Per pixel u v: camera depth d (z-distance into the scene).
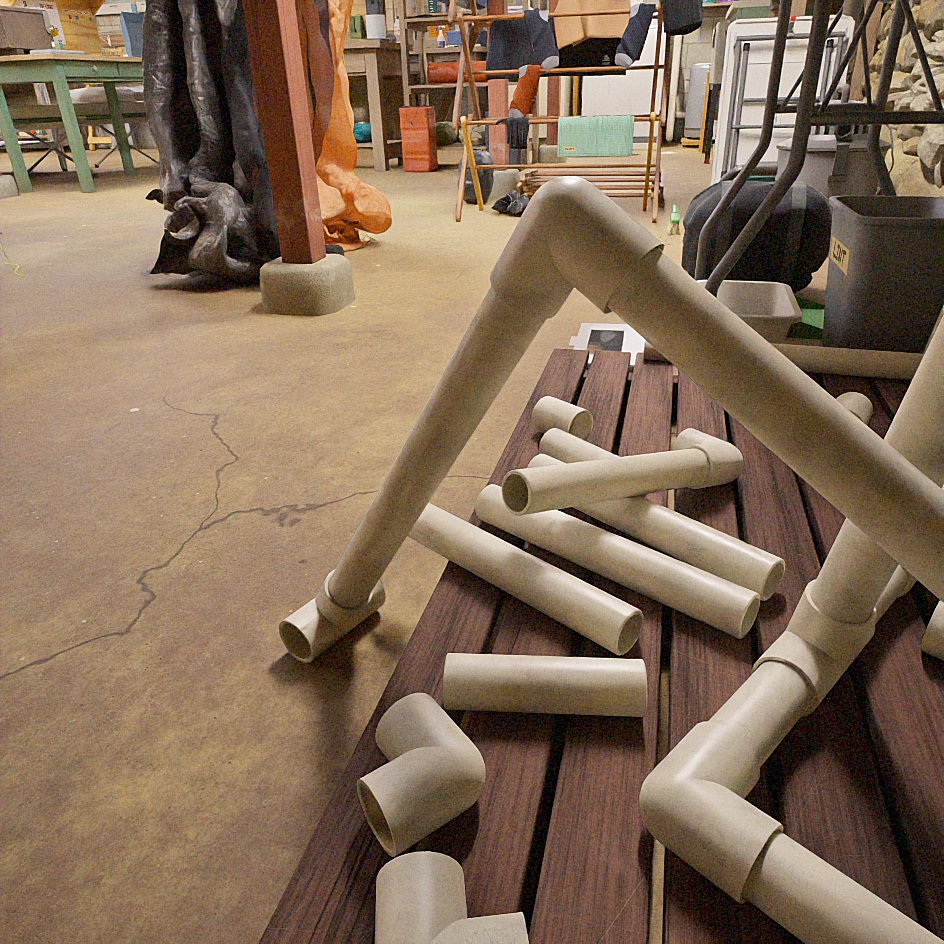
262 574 0.868
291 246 1.864
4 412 1.345
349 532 0.946
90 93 5.568
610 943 0.399
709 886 0.426
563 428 0.934
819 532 0.760
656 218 2.969
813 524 0.790
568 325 1.740
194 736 0.651
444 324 1.775
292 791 0.597
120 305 2.024
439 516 0.726
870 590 0.498
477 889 0.428
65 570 0.887
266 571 0.873
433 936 0.359
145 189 4.611
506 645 0.615
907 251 1.248
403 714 0.488
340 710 0.674
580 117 3.138
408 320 1.814
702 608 0.614
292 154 1.751
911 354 1.112
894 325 1.320
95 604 0.825
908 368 1.106
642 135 6.331
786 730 0.492
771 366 0.377
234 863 0.542
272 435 1.222
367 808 0.465
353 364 1.531
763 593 0.663
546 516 0.723
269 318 1.865
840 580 0.504
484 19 2.769
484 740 0.526
